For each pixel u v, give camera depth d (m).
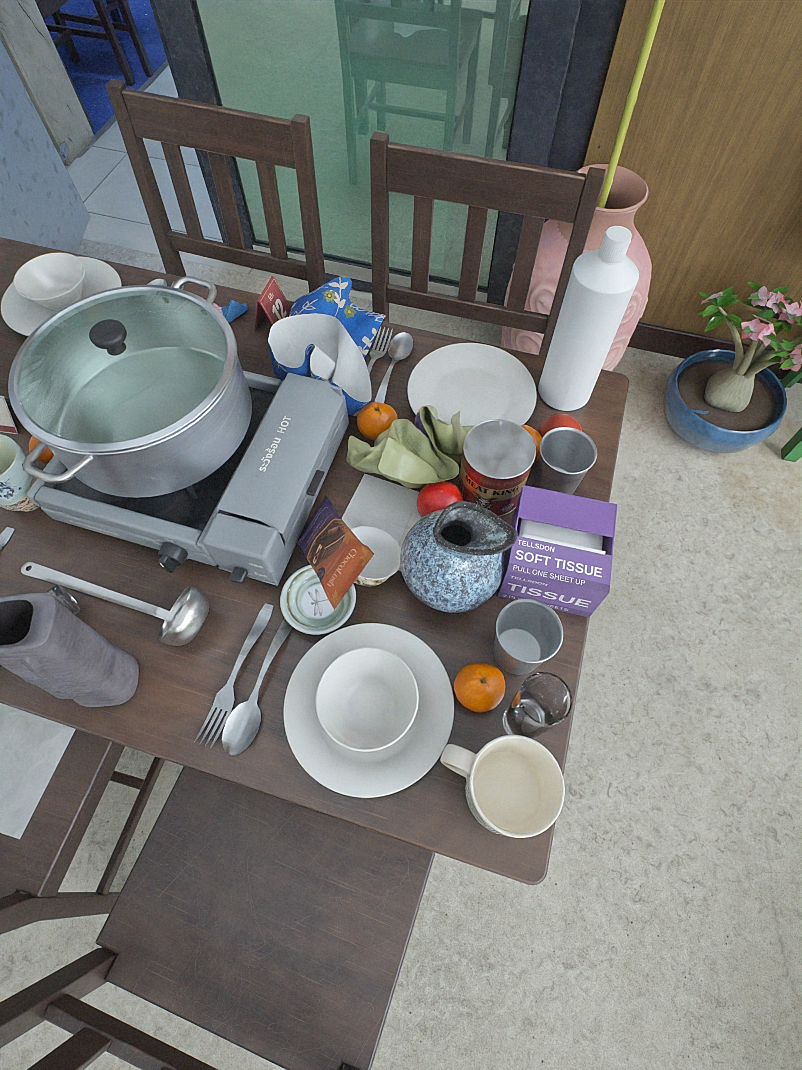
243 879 0.884
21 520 0.829
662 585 1.591
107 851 1.298
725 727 1.419
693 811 1.334
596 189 1.001
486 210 1.088
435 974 1.195
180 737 0.693
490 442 0.767
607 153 1.514
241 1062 1.132
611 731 1.415
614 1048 1.141
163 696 0.715
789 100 1.314
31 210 1.957
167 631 0.688
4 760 0.963
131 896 0.874
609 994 1.180
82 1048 0.652
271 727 0.698
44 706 0.709
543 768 0.631
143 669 0.730
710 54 1.286
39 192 2.000
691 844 1.303
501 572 0.716
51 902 0.923
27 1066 1.129
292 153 1.115
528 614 0.712
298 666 0.711
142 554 0.804
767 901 1.253
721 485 1.739
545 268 1.500
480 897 1.257
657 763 1.381
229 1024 0.805
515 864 0.632
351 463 0.815
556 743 0.689
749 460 1.780
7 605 0.550
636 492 1.728
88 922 1.237
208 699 0.713
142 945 0.846
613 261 0.710
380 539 0.783
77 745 0.974
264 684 0.721
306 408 0.800
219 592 0.778
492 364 0.950
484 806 0.652
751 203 1.515
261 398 0.856
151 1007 1.171
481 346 0.956
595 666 1.488
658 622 1.542
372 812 0.655
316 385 0.819
